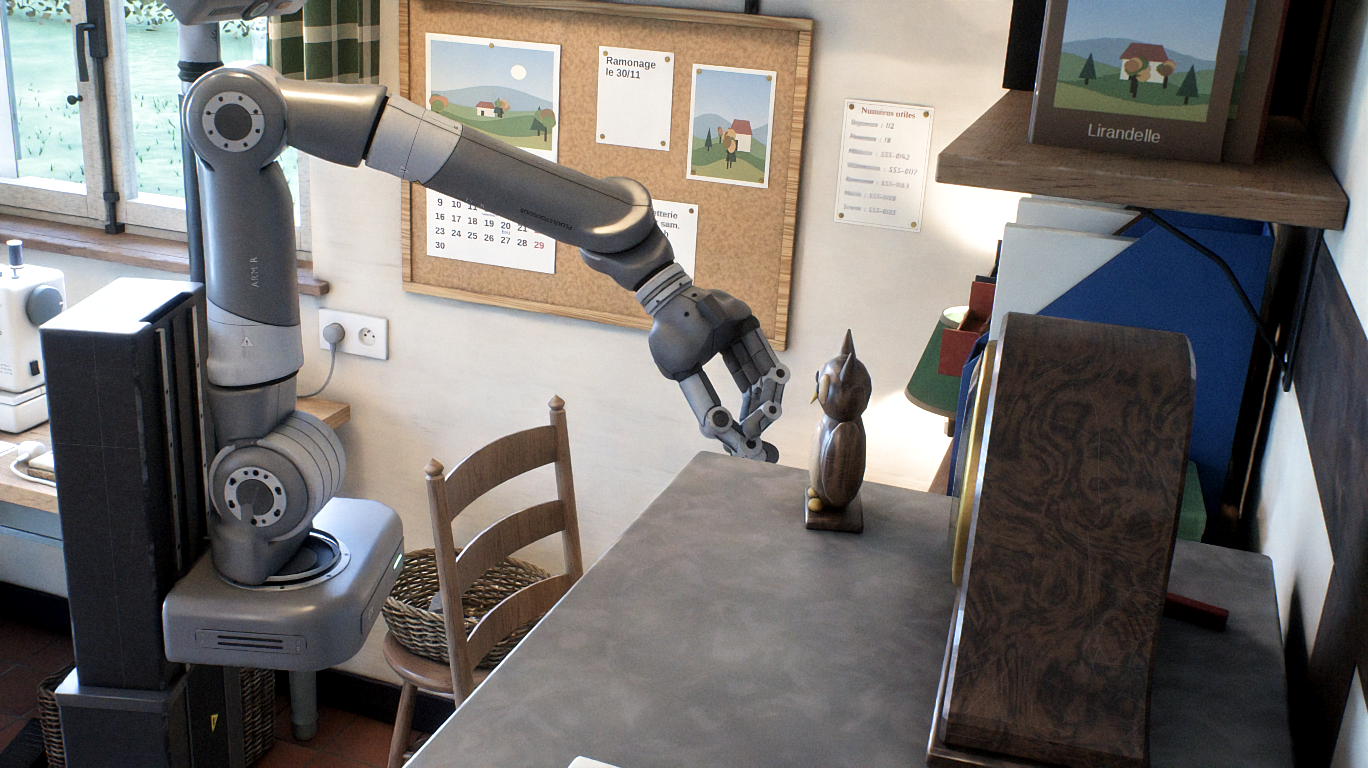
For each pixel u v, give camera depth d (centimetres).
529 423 269.0
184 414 148.0
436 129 137.8
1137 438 67.8
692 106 237.0
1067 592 69.4
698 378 141.5
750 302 244.5
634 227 141.1
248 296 138.7
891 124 227.3
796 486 101.3
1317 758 74.6
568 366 262.1
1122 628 69.0
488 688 73.5
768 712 72.8
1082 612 69.4
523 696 72.9
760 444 141.7
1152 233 120.7
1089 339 71.8
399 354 274.5
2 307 245.9
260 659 144.5
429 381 274.0
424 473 281.2
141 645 146.4
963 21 218.7
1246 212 100.5
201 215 138.8
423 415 276.9
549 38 242.3
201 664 157.1
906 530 95.1
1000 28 217.1
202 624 143.4
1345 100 109.6
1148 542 67.7
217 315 139.9
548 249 254.6
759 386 144.3
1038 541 69.2
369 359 277.3
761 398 141.2
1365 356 81.0
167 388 142.2
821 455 93.5
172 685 149.4
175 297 147.2
